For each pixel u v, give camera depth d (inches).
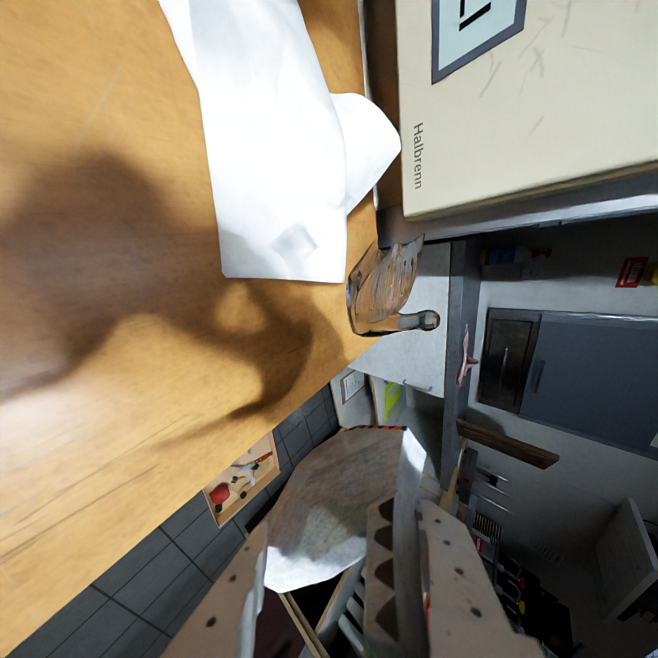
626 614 35.01
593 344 31.64
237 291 5.13
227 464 5.52
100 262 3.34
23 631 3.19
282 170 4.40
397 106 8.06
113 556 3.94
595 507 42.10
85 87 2.98
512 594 51.79
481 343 43.75
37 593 3.26
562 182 5.07
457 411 36.91
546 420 39.97
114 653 30.17
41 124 2.75
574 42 3.99
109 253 3.41
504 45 4.53
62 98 2.85
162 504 4.47
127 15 3.18
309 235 5.10
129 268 3.61
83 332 3.30
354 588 37.71
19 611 3.14
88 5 2.89
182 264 4.20
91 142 3.10
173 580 35.35
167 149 3.78
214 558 40.72
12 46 2.51
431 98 5.64
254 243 4.67
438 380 32.89
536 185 5.10
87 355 3.37
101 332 3.46
